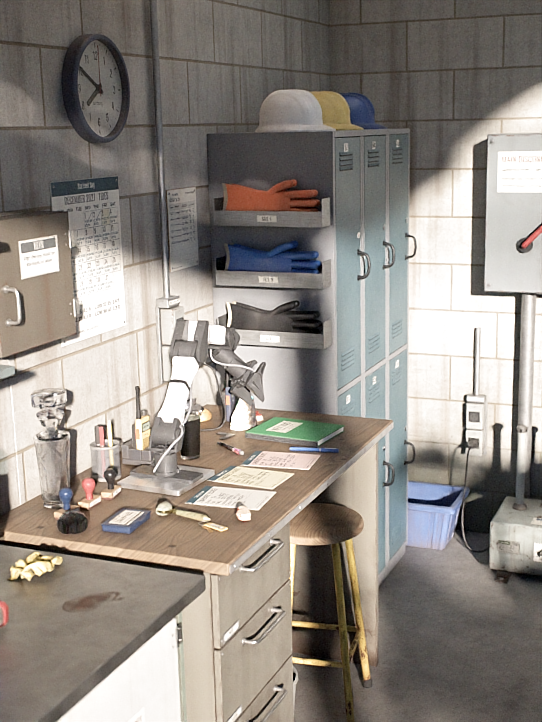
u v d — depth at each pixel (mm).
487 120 4472
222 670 2469
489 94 4445
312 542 3195
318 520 3324
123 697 2130
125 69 3046
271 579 2709
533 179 4286
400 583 4374
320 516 3357
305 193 3464
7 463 2736
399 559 4600
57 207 2853
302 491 2842
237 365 3318
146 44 3227
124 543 2514
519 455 4444
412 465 4946
